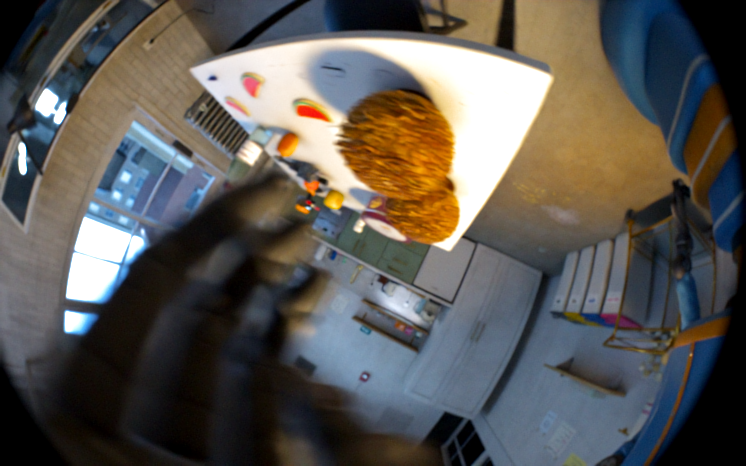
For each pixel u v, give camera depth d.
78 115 0.589
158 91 1.140
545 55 0.493
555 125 0.721
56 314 0.546
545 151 0.887
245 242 0.073
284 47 0.261
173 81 1.215
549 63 0.508
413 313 2.952
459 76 0.193
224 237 0.052
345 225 3.012
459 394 1.941
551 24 0.373
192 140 1.643
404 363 2.729
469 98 0.213
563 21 0.331
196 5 0.842
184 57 1.181
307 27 0.915
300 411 0.053
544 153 0.902
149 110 1.138
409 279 2.581
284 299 0.075
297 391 0.061
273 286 3.512
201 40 1.218
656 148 0.335
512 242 2.036
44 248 0.492
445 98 0.233
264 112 0.505
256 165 2.558
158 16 0.760
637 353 0.471
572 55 0.411
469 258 2.503
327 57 0.254
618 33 0.168
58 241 0.631
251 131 0.690
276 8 0.825
